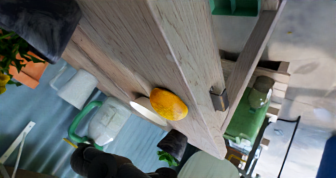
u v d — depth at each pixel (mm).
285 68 1140
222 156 586
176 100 303
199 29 298
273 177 3889
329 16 813
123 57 302
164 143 576
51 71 649
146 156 1317
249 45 713
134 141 1142
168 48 202
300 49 1035
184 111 316
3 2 177
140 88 408
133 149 1168
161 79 292
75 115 773
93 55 392
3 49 191
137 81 379
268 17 751
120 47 273
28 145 667
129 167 94
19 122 616
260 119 1278
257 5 776
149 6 160
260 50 700
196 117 361
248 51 700
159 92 309
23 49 213
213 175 1515
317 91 1224
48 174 750
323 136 1620
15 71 390
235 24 1140
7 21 174
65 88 700
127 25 208
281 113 1685
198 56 323
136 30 206
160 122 489
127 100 635
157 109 320
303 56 1062
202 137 483
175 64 224
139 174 91
